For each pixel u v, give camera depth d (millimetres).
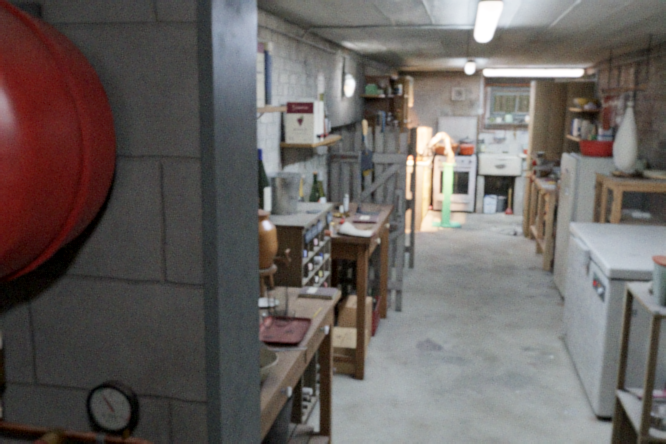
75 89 819
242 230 1111
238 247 1095
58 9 986
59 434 1015
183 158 988
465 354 4367
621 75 6310
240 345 1129
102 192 920
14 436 1144
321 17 3649
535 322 5015
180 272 1023
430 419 3473
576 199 5272
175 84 969
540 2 3013
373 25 4007
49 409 1119
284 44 3802
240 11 1051
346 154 5120
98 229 1038
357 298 3856
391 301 5498
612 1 2945
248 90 1108
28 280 1081
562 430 3372
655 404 2616
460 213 9822
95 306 1064
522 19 3647
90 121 848
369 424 3412
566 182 5450
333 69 5250
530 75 9847
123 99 990
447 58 7045
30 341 1102
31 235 803
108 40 978
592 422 3459
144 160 1001
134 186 1012
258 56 2641
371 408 3589
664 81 4942
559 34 4409
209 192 985
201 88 958
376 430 3351
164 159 994
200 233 1004
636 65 5690
